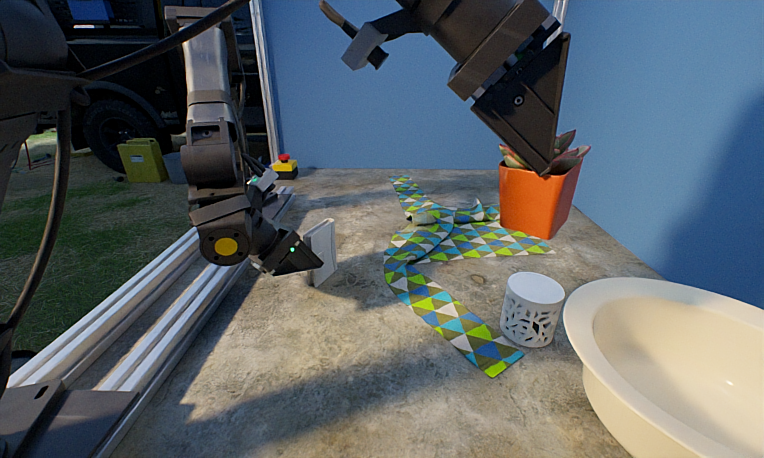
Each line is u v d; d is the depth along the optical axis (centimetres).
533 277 50.5
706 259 55.2
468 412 39.6
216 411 40.0
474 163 125.6
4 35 17.6
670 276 62.0
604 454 35.4
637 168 70.6
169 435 37.5
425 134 122.2
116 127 376.2
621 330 45.0
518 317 47.6
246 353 47.9
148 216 278.3
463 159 125.2
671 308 43.3
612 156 78.7
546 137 25.6
